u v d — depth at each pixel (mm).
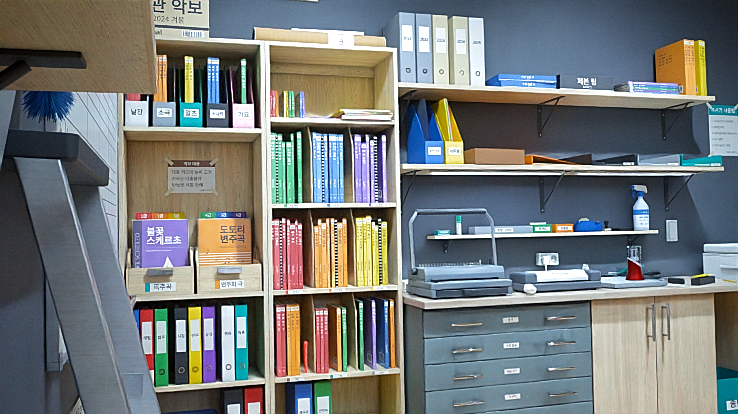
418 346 2935
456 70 3270
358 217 3213
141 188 3097
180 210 3141
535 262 3658
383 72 3268
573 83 3544
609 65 3837
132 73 408
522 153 3291
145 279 2788
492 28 3644
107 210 2216
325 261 3036
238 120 2955
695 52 3711
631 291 3118
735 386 3346
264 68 2957
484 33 3630
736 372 3506
